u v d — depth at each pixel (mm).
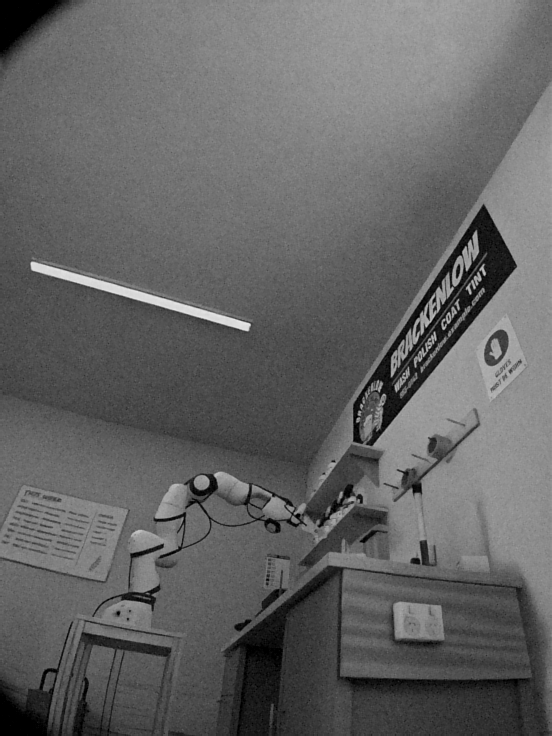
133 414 3640
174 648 1314
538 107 1740
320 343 2938
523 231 1656
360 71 1706
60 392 3437
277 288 2593
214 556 3324
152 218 2248
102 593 2833
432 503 1792
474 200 2137
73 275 2463
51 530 2952
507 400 1492
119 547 3087
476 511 1490
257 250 2396
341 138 1928
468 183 2071
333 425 3686
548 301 1409
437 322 2213
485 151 1945
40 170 2016
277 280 2549
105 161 2000
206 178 2081
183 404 3509
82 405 3566
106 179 2072
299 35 1602
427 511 1813
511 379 1497
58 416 3561
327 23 1567
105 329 2880
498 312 1692
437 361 2095
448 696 914
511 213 1776
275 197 2156
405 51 1639
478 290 1888
